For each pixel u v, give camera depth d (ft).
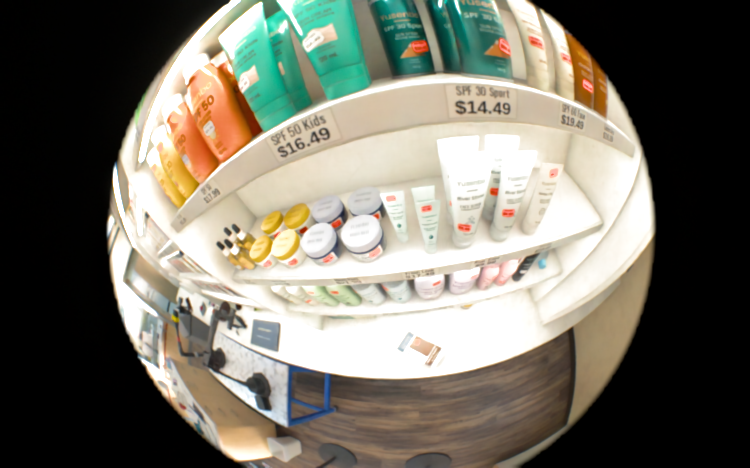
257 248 1.030
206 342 4.162
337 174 1.251
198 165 0.414
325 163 1.173
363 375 1.835
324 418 2.981
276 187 1.310
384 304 1.585
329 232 0.935
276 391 2.008
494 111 0.283
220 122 0.321
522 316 1.724
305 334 2.371
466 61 0.272
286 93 0.357
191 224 0.791
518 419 1.502
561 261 1.194
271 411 1.648
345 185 1.331
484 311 1.988
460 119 0.316
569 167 0.883
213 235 1.016
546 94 0.203
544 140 0.854
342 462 1.551
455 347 1.814
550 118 0.243
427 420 2.604
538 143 0.893
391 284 1.601
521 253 0.763
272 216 1.213
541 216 0.645
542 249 0.746
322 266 0.998
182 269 1.620
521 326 1.645
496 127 0.891
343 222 1.127
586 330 1.689
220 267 1.043
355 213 1.030
